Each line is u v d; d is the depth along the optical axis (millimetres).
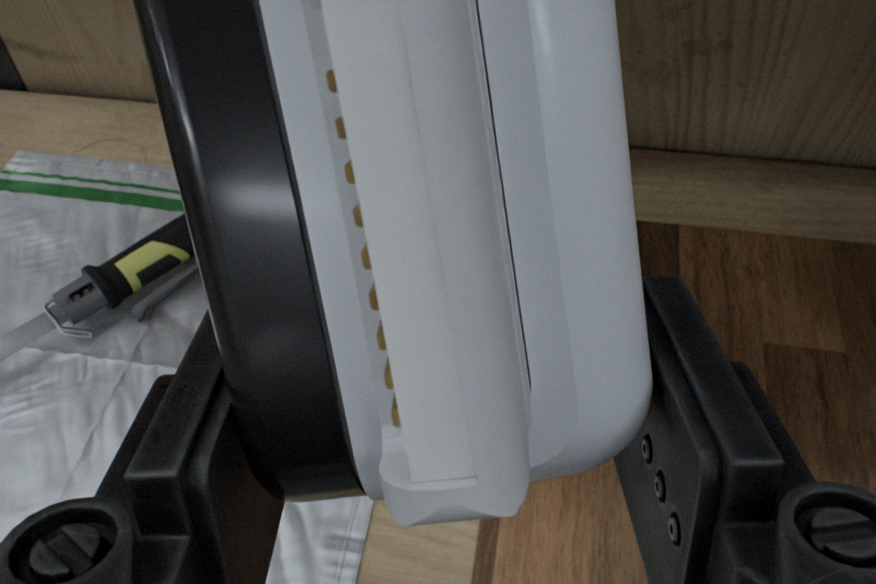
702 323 97
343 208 64
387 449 67
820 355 509
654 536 98
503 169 75
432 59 52
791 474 86
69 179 634
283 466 87
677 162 631
